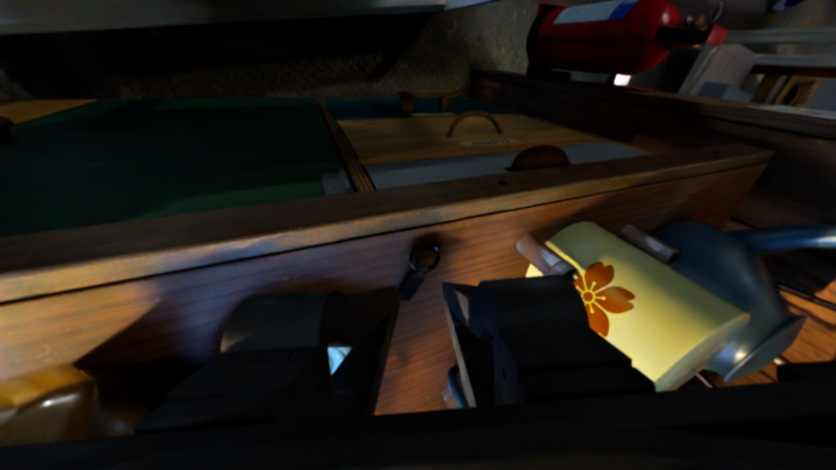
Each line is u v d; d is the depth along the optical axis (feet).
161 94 2.446
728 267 0.914
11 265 0.405
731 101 1.586
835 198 1.144
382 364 0.328
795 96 4.900
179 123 1.619
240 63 2.543
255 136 1.459
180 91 2.483
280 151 1.273
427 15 2.916
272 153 1.245
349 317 0.236
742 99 4.500
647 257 0.719
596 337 0.177
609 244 0.759
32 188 0.874
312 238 0.540
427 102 2.706
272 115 1.902
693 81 4.364
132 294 0.466
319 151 1.296
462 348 0.322
